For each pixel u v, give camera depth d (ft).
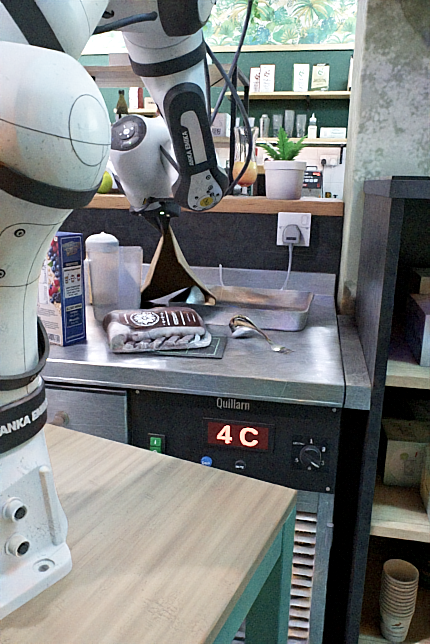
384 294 2.593
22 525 1.376
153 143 3.002
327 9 15.098
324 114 15.755
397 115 3.795
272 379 2.802
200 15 1.883
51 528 1.451
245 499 1.764
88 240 4.102
